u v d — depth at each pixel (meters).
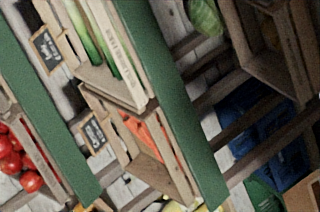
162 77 2.054
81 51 2.257
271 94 2.798
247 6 2.588
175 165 2.227
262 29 2.435
